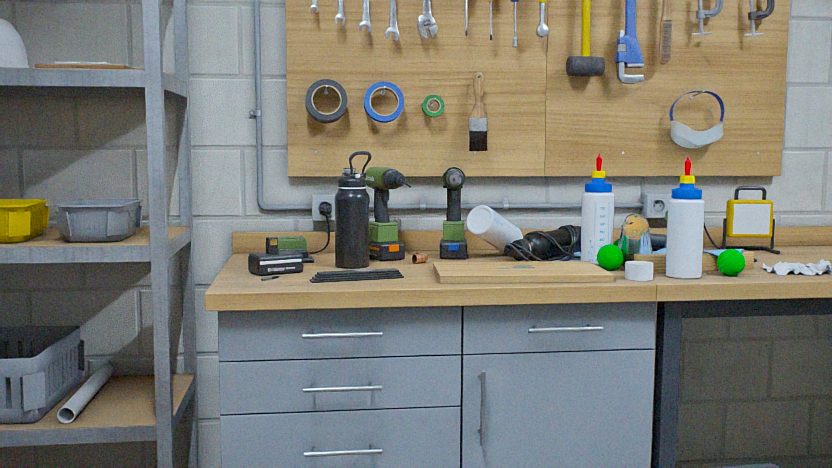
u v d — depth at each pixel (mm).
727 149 2522
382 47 2354
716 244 2570
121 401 2145
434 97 2339
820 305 1990
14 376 1951
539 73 2421
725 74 2495
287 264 2003
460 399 1894
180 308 2400
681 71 2476
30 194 2312
